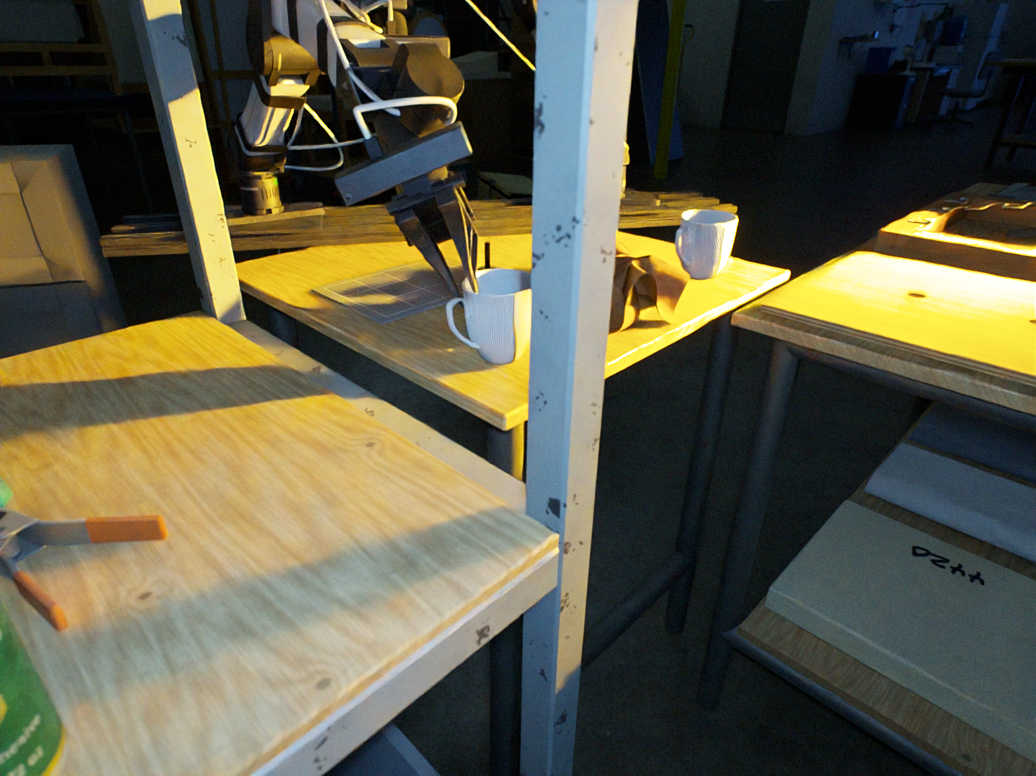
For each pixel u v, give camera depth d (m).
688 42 9.102
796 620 1.116
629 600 1.189
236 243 1.095
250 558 0.457
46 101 3.945
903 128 9.148
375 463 0.559
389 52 0.694
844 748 1.182
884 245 1.108
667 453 2.002
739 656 1.350
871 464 1.964
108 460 0.560
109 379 0.689
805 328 0.831
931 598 1.115
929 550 1.219
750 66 8.664
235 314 0.862
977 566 1.185
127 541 0.469
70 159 2.252
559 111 0.357
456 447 0.605
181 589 0.431
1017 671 0.992
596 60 0.337
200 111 0.751
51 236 2.101
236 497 0.516
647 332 0.816
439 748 1.171
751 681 1.299
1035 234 1.220
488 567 0.451
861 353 0.779
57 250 2.123
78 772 0.327
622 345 0.780
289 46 0.843
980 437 1.649
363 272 1.010
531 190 3.687
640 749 1.173
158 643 0.394
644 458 1.977
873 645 1.031
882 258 1.056
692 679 1.301
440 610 0.417
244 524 0.488
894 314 0.843
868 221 4.559
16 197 2.032
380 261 1.060
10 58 4.476
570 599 0.529
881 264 1.028
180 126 0.742
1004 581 1.153
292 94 0.926
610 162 0.374
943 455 1.586
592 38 0.331
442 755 1.159
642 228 4.360
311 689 0.367
